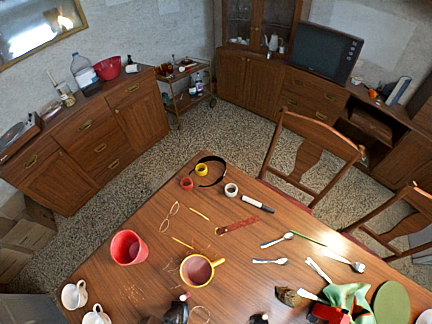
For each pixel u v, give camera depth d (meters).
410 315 0.261
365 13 0.830
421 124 0.843
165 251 0.493
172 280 0.437
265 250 0.488
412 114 0.899
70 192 1.144
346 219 1.225
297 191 1.431
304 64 1.237
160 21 1.359
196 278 0.431
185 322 0.342
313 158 0.689
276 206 0.579
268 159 0.868
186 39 1.750
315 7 1.074
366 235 1.109
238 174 0.668
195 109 2.214
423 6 0.493
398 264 0.889
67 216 1.192
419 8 0.520
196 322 0.360
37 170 0.827
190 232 0.533
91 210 1.346
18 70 0.654
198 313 0.377
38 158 0.807
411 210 1.165
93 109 1.023
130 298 0.392
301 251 0.474
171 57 1.758
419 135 0.832
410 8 0.565
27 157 0.734
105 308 0.362
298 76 1.358
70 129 0.940
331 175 1.515
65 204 1.136
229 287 0.424
